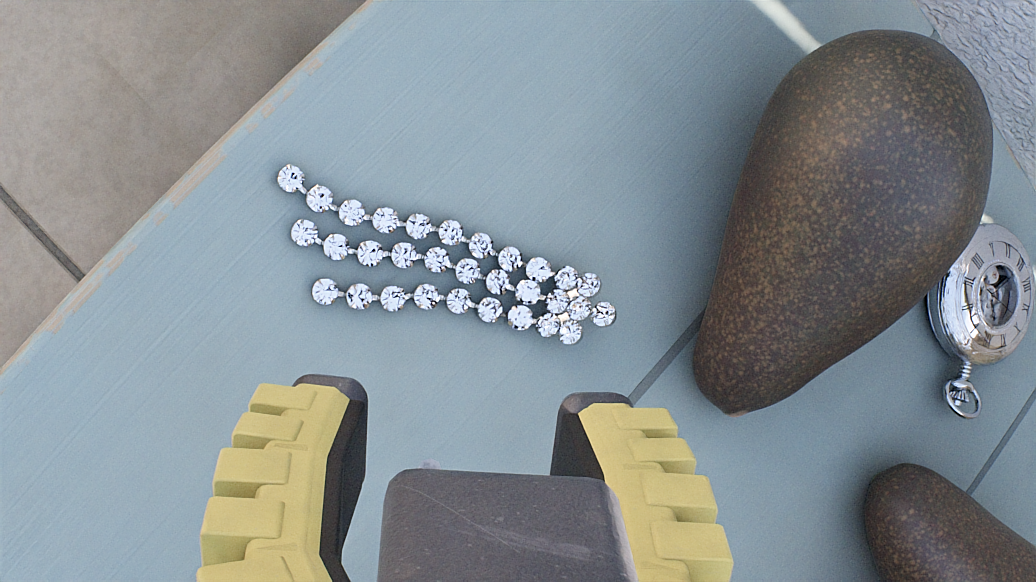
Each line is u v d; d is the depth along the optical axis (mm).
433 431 282
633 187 300
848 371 332
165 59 749
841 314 273
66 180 728
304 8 785
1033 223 361
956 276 331
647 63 299
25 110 713
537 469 294
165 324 255
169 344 256
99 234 740
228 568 140
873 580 342
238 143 259
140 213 750
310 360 269
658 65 300
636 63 298
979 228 336
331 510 160
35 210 721
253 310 263
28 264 721
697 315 310
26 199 718
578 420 193
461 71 279
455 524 97
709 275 311
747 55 311
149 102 747
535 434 293
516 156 286
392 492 102
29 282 722
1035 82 417
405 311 278
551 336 285
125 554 254
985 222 342
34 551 245
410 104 275
